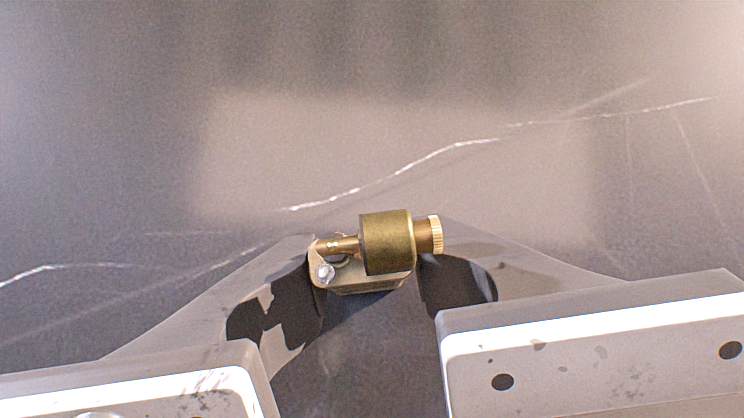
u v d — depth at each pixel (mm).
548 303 64
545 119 181
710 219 172
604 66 185
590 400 61
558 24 189
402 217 85
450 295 110
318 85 185
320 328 122
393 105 183
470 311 66
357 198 175
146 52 189
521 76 185
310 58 187
